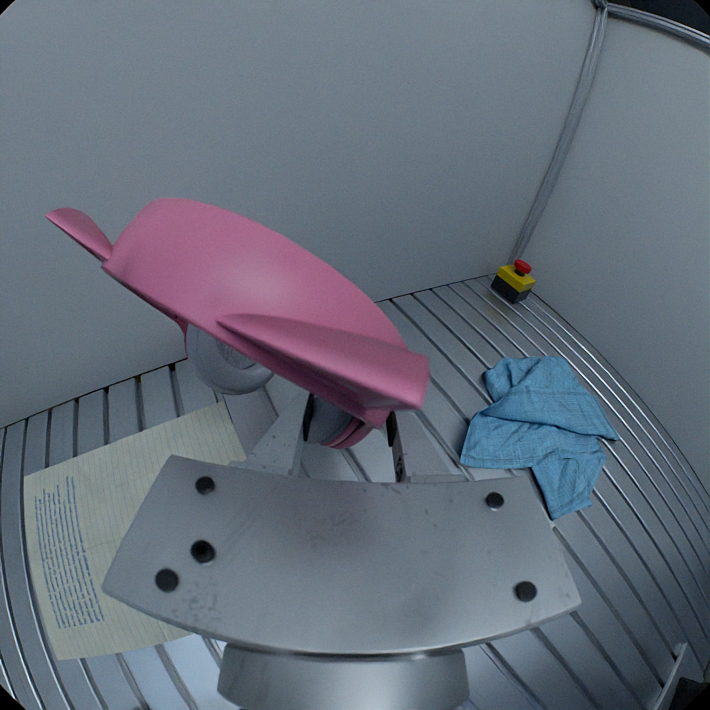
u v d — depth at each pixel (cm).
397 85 20.2
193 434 25.2
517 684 10.8
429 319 44.0
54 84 5.6
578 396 34.5
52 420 20.8
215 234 6.6
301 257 7.2
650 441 31.9
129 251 6.6
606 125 28.1
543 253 53.3
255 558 5.3
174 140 15.2
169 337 28.0
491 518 6.7
